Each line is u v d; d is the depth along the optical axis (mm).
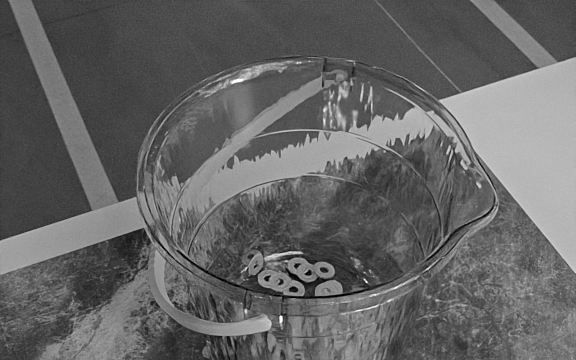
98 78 2533
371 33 2659
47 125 2402
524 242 1097
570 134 1231
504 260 1078
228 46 2624
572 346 993
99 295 1049
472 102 1278
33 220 2171
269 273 1059
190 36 2659
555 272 1065
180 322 812
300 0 2777
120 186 2246
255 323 736
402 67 2551
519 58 2575
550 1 2767
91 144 2349
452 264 1075
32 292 1053
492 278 1060
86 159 2311
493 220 1122
